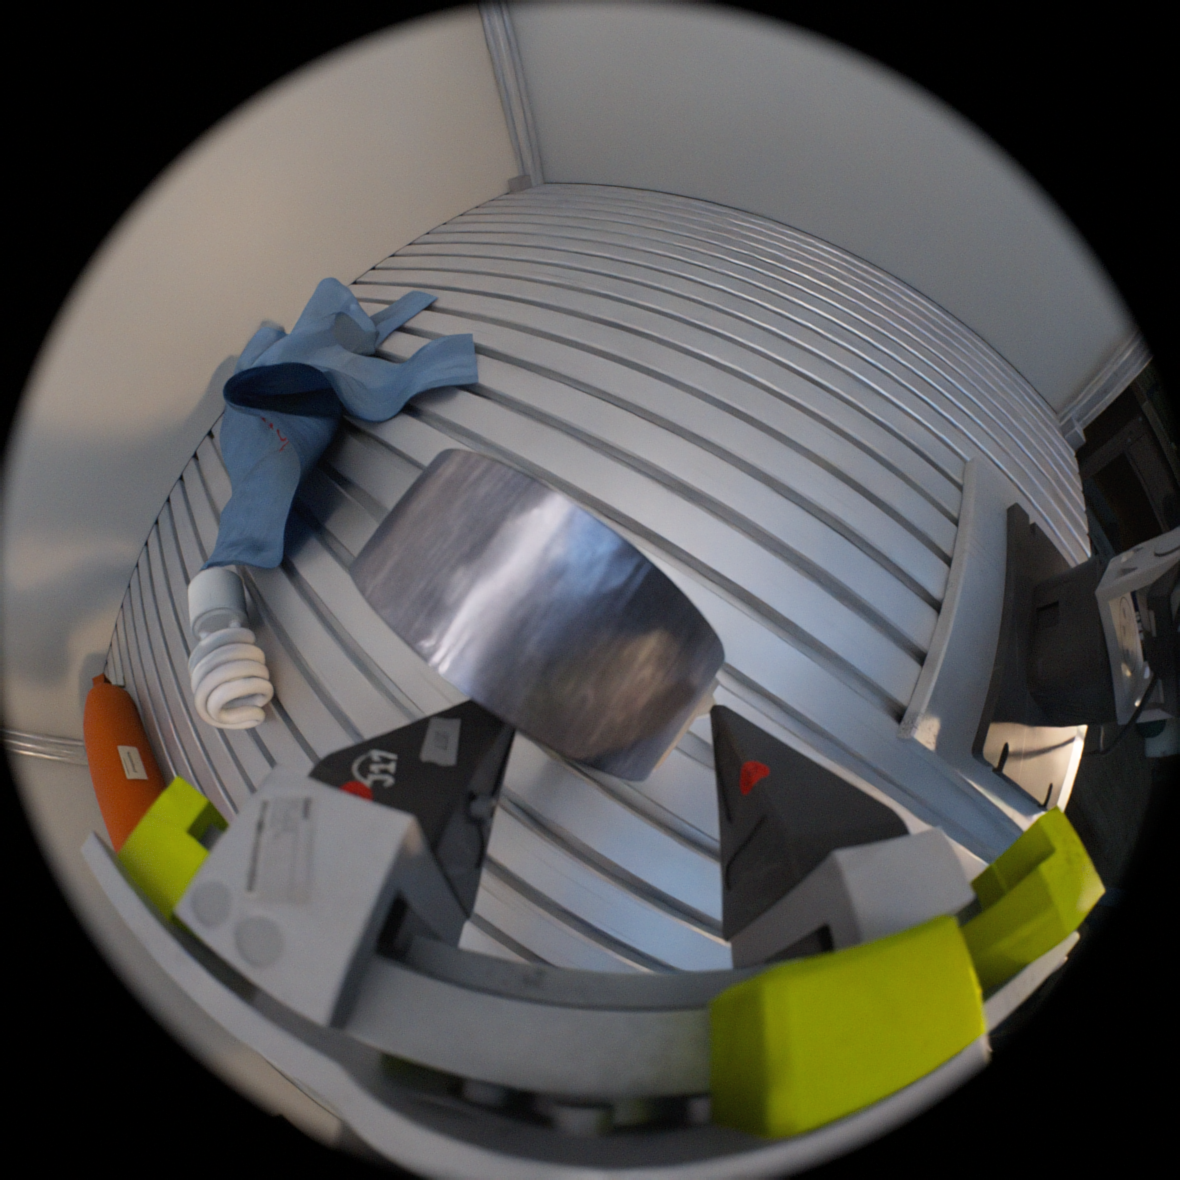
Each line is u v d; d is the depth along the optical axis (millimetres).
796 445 196
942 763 124
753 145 197
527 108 223
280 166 108
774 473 187
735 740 78
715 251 262
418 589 65
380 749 57
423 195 290
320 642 185
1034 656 113
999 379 203
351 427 245
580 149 296
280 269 227
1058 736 101
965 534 155
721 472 189
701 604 172
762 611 176
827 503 180
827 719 152
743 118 162
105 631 211
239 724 158
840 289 239
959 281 189
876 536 172
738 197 286
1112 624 58
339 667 180
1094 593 73
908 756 140
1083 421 144
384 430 222
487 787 66
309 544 204
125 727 148
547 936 135
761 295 235
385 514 216
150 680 195
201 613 146
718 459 192
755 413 199
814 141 149
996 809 109
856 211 209
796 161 190
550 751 163
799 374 213
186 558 224
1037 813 97
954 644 138
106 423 130
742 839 61
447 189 306
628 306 237
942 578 162
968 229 119
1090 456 370
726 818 71
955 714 129
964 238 134
